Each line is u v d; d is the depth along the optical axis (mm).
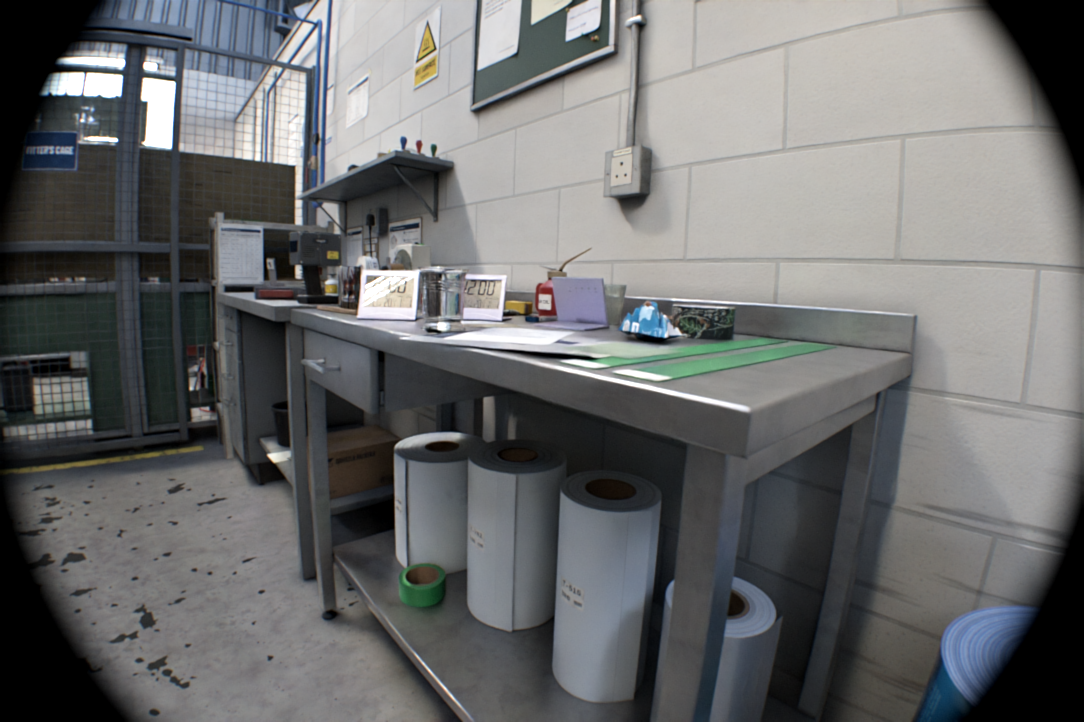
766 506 921
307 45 2984
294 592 1394
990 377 642
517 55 1383
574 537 817
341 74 2504
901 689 728
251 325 2054
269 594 1370
